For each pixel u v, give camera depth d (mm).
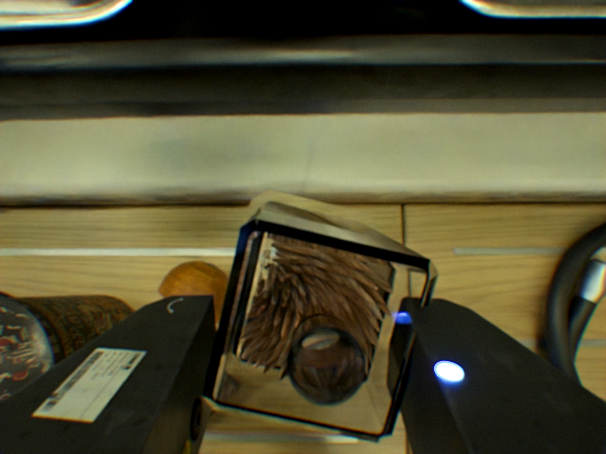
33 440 55
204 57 227
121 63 228
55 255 330
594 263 301
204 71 229
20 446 54
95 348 76
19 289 329
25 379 193
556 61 221
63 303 246
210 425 314
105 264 329
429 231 323
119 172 284
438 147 278
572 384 66
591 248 301
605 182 273
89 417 59
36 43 234
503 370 69
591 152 275
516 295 316
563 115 278
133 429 57
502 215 322
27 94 257
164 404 62
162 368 70
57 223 333
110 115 288
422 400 75
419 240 323
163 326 83
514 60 221
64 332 220
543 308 314
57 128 289
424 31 240
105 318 272
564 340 286
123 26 246
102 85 246
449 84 246
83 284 328
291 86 249
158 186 283
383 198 309
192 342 78
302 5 244
